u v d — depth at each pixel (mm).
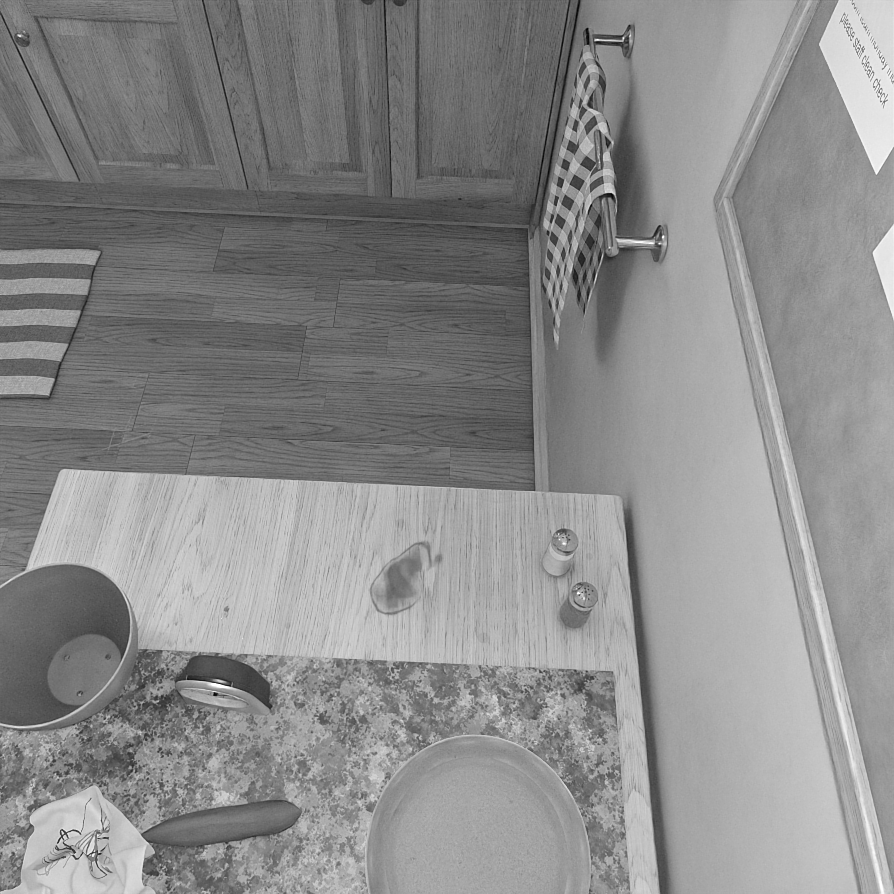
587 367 1436
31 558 995
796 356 555
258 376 2076
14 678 873
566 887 808
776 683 595
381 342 2148
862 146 479
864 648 451
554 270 1287
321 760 874
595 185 1016
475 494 1061
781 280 586
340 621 962
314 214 2391
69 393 2030
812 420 527
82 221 2366
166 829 809
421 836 829
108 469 1914
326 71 1904
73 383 2047
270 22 1802
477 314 2211
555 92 1927
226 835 803
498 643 953
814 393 526
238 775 863
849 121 497
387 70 1952
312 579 990
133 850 786
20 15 1811
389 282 2267
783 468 551
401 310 2212
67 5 1786
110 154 2151
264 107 2005
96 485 1053
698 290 824
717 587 728
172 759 870
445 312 2212
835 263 506
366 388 2064
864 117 477
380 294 2242
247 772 865
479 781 860
